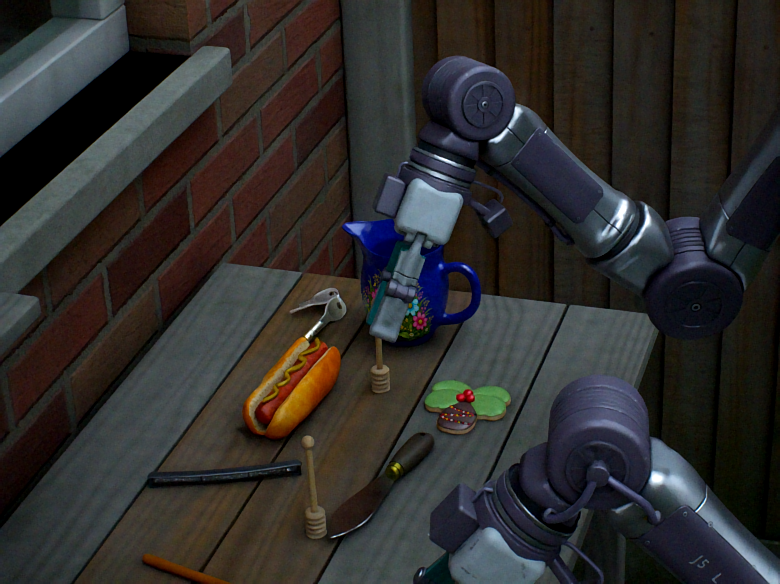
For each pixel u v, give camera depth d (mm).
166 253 2004
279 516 1652
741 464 2682
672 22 2411
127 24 2023
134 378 1886
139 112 1868
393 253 1617
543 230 2608
